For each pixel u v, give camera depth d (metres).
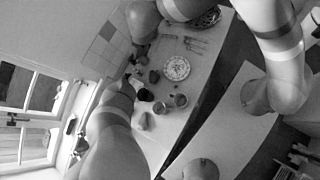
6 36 0.250
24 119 0.493
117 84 0.500
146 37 0.503
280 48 0.230
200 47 0.836
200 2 0.267
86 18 0.533
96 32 0.627
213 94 1.605
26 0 0.258
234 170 0.651
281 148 1.189
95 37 0.638
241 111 0.716
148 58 0.934
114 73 0.899
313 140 0.991
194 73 0.813
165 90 0.846
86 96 0.807
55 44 0.455
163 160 0.793
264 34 0.210
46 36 0.401
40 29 0.363
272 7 0.144
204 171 0.588
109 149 0.178
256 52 1.527
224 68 1.626
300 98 0.283
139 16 0.390
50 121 0.700
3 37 0.241
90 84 0.817
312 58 1.215
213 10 0.832
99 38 0.657
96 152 0.175
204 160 0.709
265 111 0.599
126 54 0.922
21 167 0.522
